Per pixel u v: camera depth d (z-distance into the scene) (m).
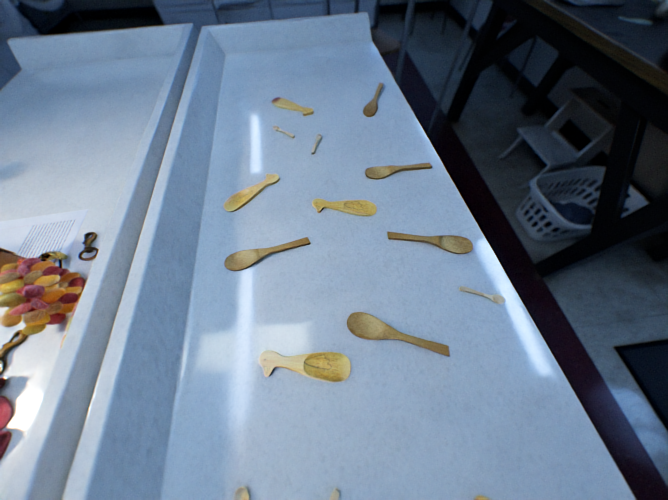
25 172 0.650
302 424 0.363
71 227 0.554
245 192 0.598
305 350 0.415
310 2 2.807
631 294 1.300
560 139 1.641
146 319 0.385
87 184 0.624
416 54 2.764
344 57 0.970
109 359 0.340
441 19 3.284
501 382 0.388
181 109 0.656
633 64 0.802
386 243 0.523
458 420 0.363
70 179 0.634
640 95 0.831
